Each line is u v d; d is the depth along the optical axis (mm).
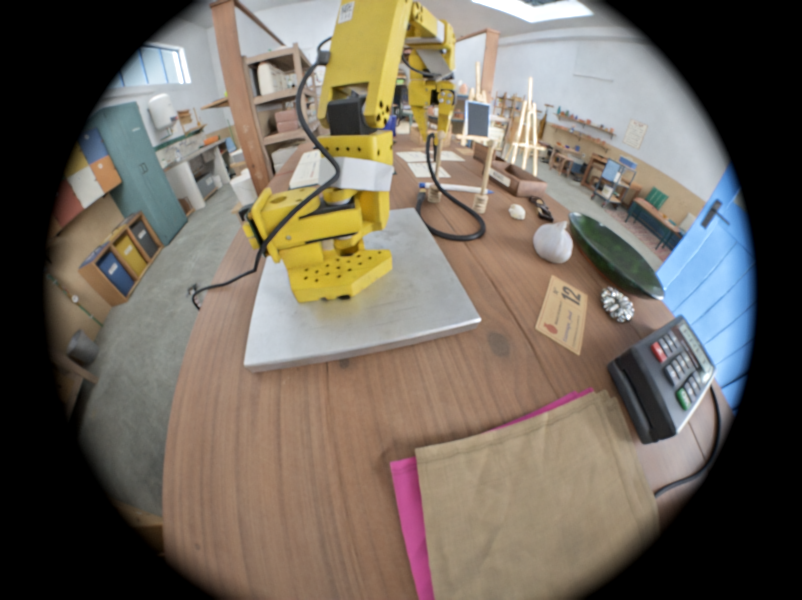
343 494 94
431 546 68
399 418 127
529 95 1659
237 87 931
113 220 1222
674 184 1879
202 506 70
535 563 53
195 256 1716
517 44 3781
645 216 2465
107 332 1016
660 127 1690
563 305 187
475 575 55
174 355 1001
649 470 73
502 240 258
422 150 576
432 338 163
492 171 397
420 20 101
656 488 61
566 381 137
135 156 1145
